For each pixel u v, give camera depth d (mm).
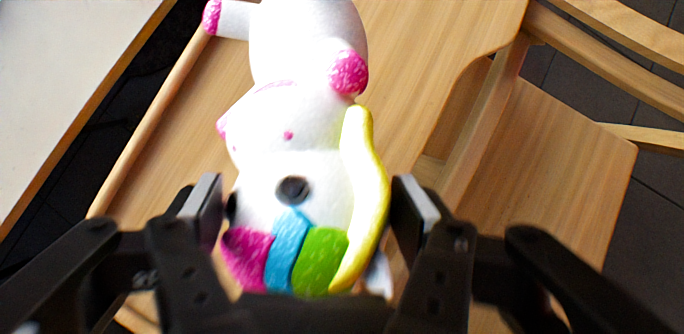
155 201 277
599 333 60
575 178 432
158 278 74
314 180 125
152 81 1027
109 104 1015
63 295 69
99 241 87
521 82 466
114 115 1005
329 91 149
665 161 937
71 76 300
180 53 1032
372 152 130
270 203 123
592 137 444
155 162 284
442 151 448
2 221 270
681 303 855
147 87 1023
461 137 336
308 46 170
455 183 311
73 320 71
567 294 65
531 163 440
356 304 68
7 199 274
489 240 91
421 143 285
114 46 305
